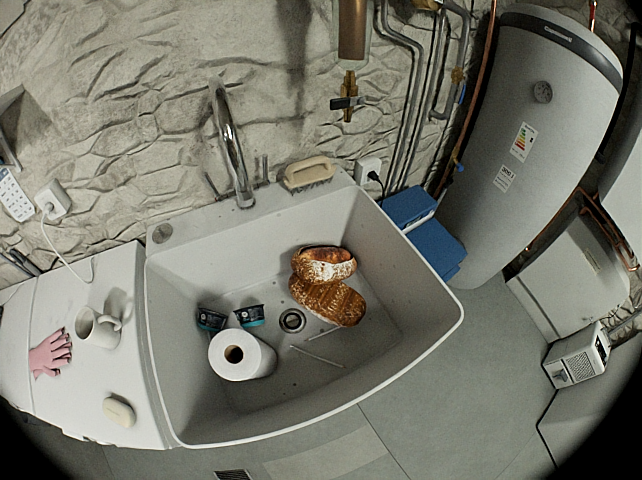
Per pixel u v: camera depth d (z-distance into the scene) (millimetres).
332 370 492
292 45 408
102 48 220
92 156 330
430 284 417
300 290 590
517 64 427
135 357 262
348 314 541
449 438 422
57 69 175
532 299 809
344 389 330
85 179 345
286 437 577
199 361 420
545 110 380
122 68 271
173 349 349
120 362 242
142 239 539
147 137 387
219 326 543
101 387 176
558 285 604
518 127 511
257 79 429
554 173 427
